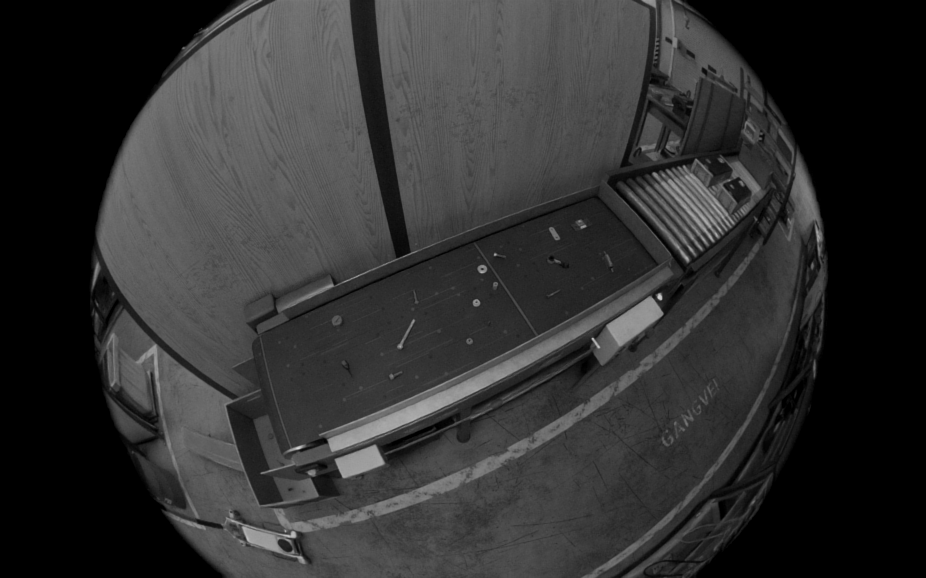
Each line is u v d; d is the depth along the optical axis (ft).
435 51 2.332
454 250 3.819
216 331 3.583
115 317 6.402
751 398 5.118
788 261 7.482
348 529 4.408
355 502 4.722
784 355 5.474
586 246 3.845
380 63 2.223
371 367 3.133
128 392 3.580
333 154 2.772
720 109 4.903
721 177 4.836
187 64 0.913
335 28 1.712
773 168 5.630
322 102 2.280
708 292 6.767
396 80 2.443
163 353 5.945
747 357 5.730
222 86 1.522
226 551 3.181
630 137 4.454
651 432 5.205
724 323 6.292
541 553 4.149
